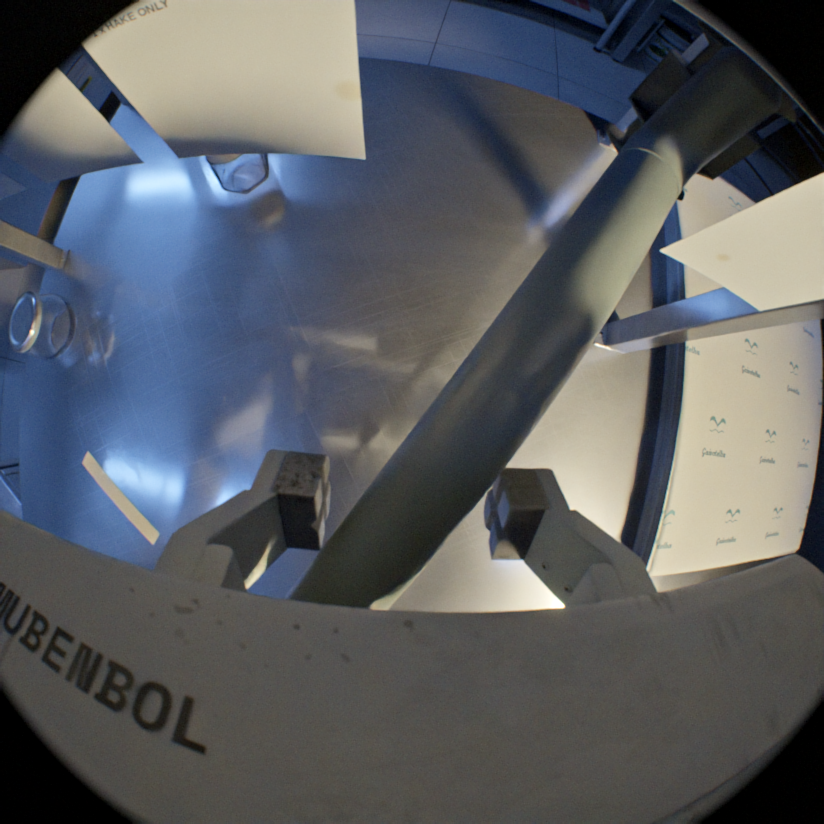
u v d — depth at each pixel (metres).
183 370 0.314
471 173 0.332
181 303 0.311
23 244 0.216
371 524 0.076
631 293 0.350
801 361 0.345
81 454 0.304
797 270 0.090
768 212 0.072
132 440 0.310
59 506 0.301
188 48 0.052
